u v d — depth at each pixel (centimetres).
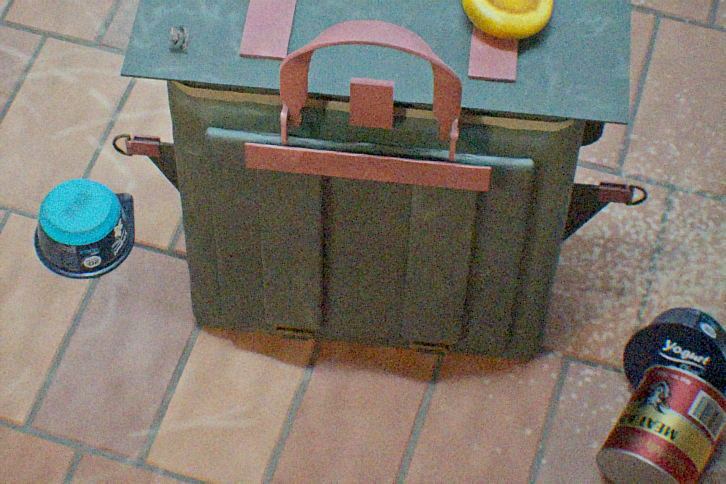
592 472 164.6
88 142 190.8
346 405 169.9
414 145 145.3
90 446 167.9
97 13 202.4
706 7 201.2
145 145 165.0
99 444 167.7
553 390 170.5
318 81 142.4
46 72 197.1
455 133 139.0
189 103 145.4
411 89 141.7
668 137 189.5
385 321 165.4
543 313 164.9
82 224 176.7
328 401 170.2
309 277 158.8
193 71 143.4
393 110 142.7
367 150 145.0
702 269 178.7
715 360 162.8
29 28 201.6
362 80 138.8
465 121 142.5
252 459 166.4
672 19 200.5
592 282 178.1
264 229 153.7
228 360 173.4
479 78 142.1
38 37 200.4
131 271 180.2
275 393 170.9
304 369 172.7
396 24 146.1
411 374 171.9
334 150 145.4
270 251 156.3
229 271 162.3
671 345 164.3
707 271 178.5
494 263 155.1
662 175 186.4
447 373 171.9
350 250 156.6
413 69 143.0
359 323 166.4
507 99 140.9
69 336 175.7
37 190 186.9
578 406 169.2
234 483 164.9
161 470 166.2
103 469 166.0
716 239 181.0
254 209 153.6
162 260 181.0
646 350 165.8
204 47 144.9
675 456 155.7
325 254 157.7
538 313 164.1
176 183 169.8
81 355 174.0
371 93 139.3
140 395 171.0
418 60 143.6
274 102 144.0
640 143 189.1
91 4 203.3
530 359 172.7
